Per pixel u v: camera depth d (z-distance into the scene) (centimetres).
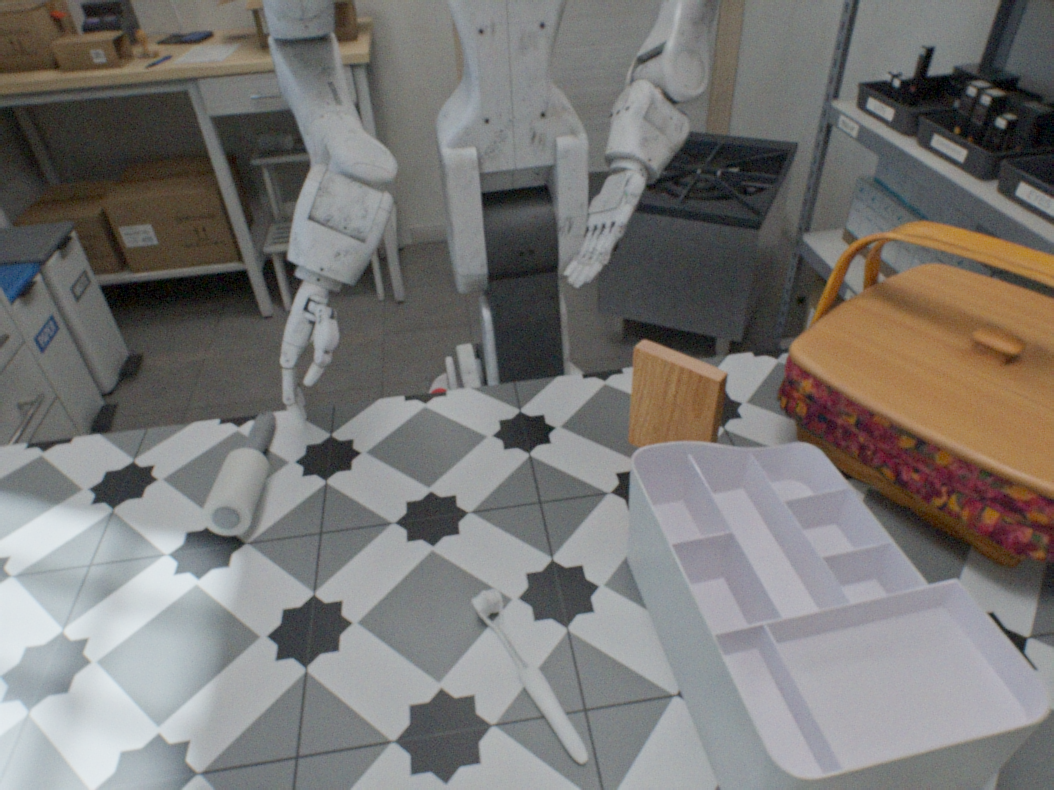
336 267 80.5
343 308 261.3
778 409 94.9
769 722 51.2
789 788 46.4
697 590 66.4
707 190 213.8
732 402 96.5
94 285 221.9
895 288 90.0
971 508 69.8
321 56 98.9
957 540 76.7
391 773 60.6
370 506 84.8
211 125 215.2
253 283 248.7
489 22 83.5
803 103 263.3
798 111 267.6
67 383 200.4
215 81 206.5
